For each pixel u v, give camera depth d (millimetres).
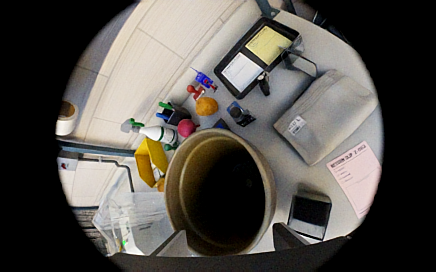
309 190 337
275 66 435
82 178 773
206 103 509
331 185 310
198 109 524
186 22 441
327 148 298
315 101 334
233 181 454
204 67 590
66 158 537
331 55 345
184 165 359
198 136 304
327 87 313
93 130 585
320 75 359
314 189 331
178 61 541
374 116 272
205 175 405
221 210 383
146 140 683
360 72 297
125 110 595
